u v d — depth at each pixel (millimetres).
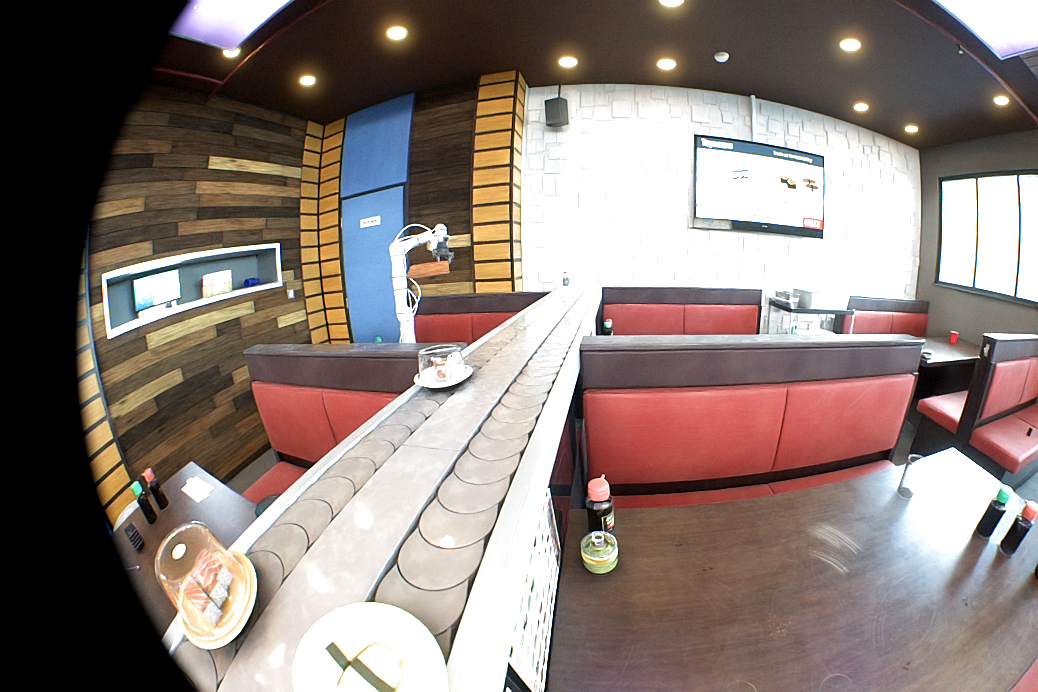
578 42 1745
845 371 1115
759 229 2778
